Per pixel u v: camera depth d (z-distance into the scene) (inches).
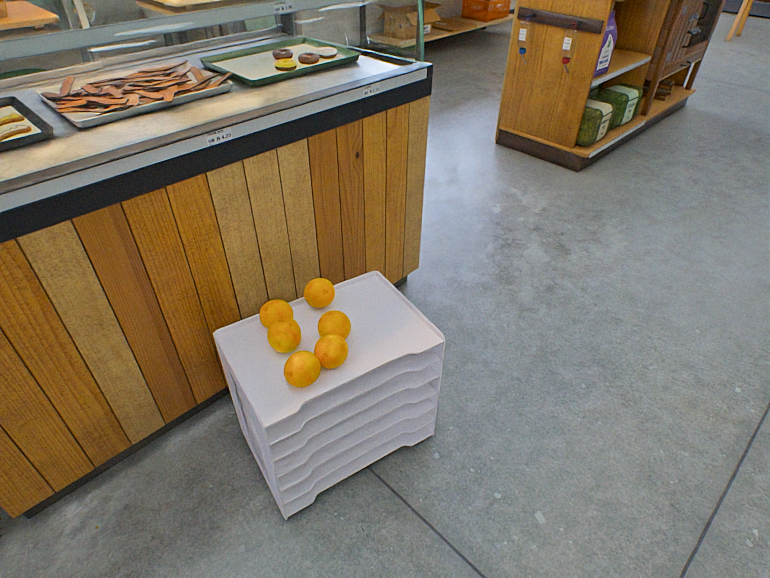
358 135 53.24
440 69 166.41
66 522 48.47
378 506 49.88
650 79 116.47
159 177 39.79
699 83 156.19
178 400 52.69
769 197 99.53
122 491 50.96
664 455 54.49
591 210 95.22
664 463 53.74
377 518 48.94
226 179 44.37
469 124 128.73
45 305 38.28
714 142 120.58
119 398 47.17
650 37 110.96
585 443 55.61
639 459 54.10
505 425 57.40
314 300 47.69
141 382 48.13
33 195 34.02
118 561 45.72
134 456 54.06
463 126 127.65
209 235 45.81
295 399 40.83
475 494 50.91
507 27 215.21
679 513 49.48
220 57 60.03
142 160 38.13
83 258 38.63
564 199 98.47
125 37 40.95
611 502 50.33
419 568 45.39
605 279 78.65
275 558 46.00
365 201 59.06
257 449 51.08
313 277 58.80
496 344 67.46
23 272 36.07
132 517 48.89
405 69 54.42
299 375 39.99
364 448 51.23
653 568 45.50
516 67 106.51
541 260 82.52
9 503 44.09
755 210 95.54
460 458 54.08
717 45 193.08
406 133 58.59
